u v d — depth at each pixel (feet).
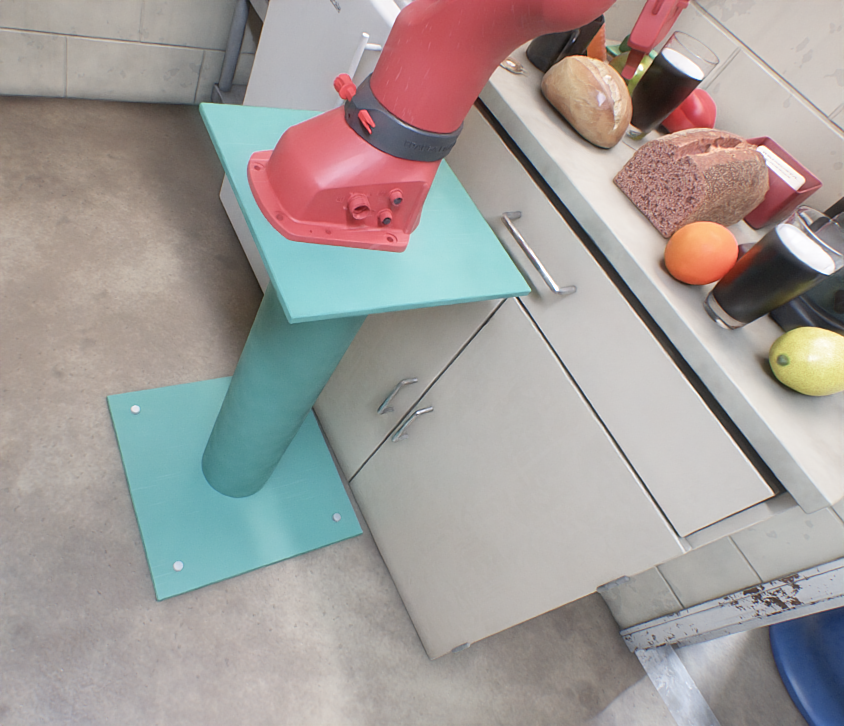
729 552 4.020
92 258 5.046
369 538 4.520
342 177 2.110
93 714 3.304
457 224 2.623
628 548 2.653
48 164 5.457
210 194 6.008
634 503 2.592
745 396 2.105
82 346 4.552
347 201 2.183
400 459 4.042
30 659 3.341
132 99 6.360
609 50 3.592
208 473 4.190
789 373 2.122
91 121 5.984
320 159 2.111
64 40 5.572
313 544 4.291
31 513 3.766
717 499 2.284
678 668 4.835
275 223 2.174
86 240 5.129
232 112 2.494
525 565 3.212
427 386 3.672
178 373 4.725
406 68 1.928
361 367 4.262
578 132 2.806
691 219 2.490
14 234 4.897
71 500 3.898
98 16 5.527
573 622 4.741
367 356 4.174
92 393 4.369
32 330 4.475
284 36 4.302
